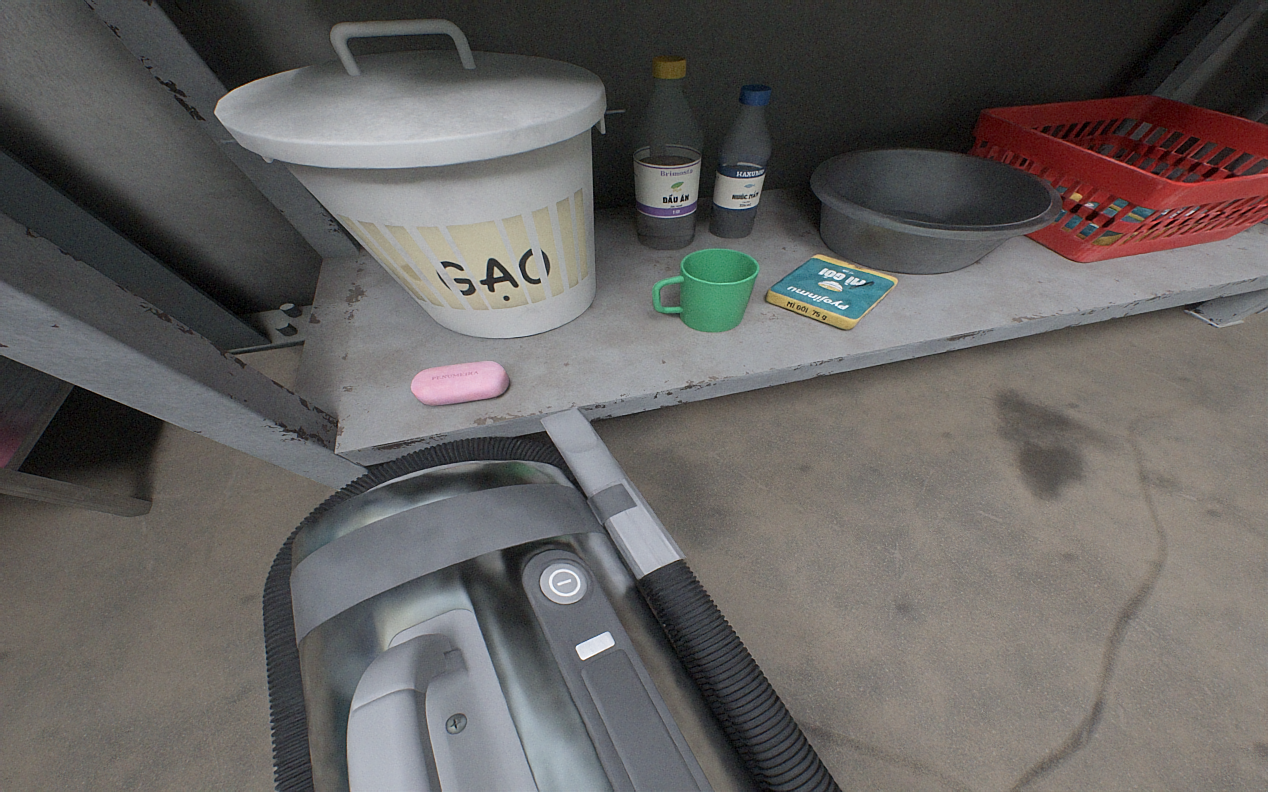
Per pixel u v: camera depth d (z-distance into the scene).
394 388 0.445
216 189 0.563
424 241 0.348
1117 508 0.520
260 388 0.330
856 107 0.683
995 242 0.525
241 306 0.725
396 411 0.425
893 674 0.408
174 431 0.589
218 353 0.302
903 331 0.506
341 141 0.260
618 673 0.223
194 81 0.416
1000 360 0.685
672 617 0.297
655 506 0.519
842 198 0.527
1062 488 0.537
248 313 0.741
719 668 0.271
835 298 0.502
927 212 0.679
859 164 0.632
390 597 0.225
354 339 0.494
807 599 0.451
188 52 0.398
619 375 0.458
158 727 0.380
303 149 0.267
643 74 0.568
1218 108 0.881
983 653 0.419
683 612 0.293
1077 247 0.589
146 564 0.472
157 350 0.257
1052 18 0.635
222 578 0.463
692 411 0.615
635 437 0.585
